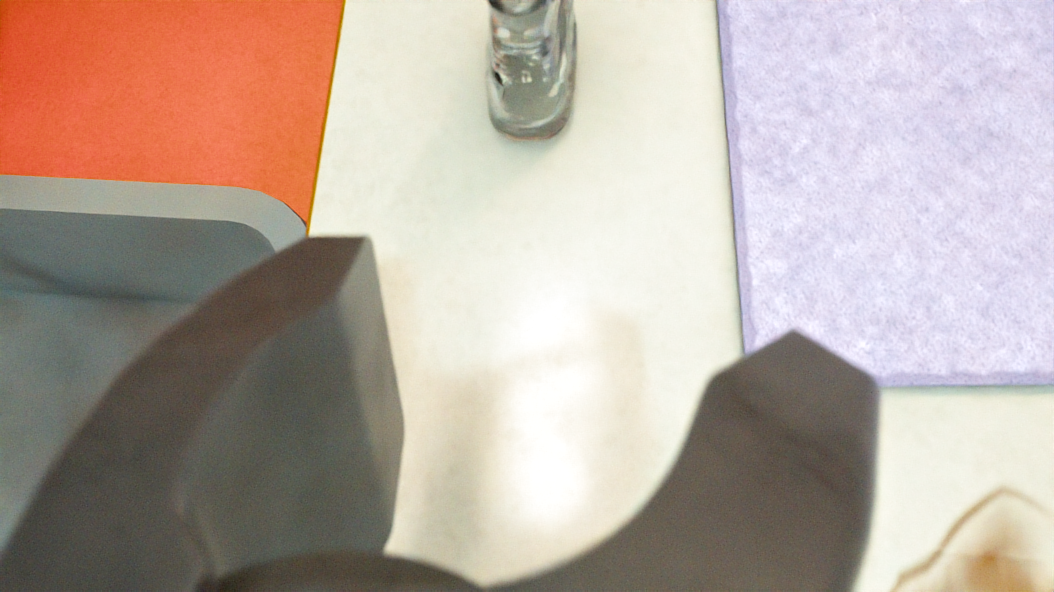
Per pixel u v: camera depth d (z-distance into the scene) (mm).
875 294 295
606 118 326
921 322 291
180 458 95
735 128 317
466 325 306
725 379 112
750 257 302
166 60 684
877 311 293
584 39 336
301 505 133
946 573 272
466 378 300
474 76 334
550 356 301
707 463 97
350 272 134
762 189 309
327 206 322
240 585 97
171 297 608
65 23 707
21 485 589
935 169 307
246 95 670
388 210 320
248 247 507
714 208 313
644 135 323
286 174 651
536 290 308
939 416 286
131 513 89
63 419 600
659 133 323
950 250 298
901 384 286
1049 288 292
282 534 127
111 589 82
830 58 322
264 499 119
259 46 685
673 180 317
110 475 93
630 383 296
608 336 301
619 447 290
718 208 312
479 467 291
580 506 285
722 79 327
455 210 319
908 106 314
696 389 294
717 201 313
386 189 323
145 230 496
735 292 303
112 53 690
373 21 345
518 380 299
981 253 297
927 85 316
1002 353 287
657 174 318
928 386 290
